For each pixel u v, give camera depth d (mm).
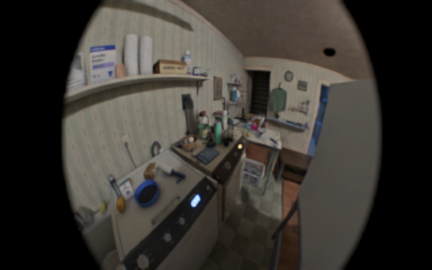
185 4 681
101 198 348
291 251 688
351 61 555
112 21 217
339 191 188
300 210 497
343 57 660
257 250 818
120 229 225
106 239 220
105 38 228
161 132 925
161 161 741
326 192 276
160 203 427
